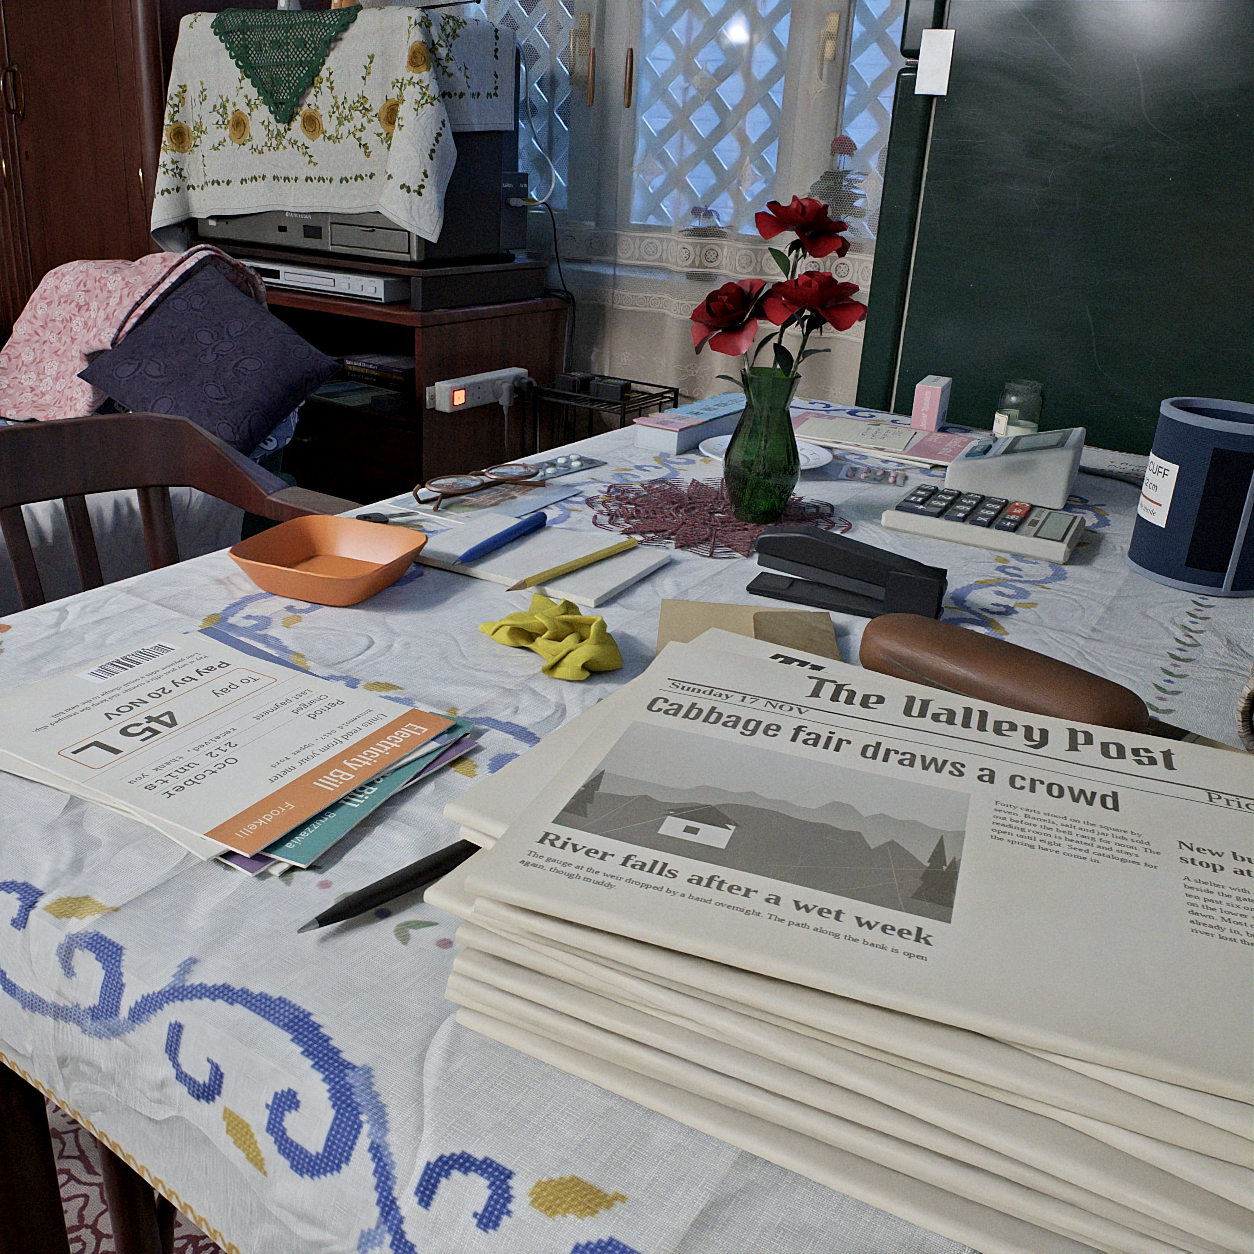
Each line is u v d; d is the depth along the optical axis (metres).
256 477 1.217
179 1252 1.154
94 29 2.332
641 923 0.342
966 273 1.554
